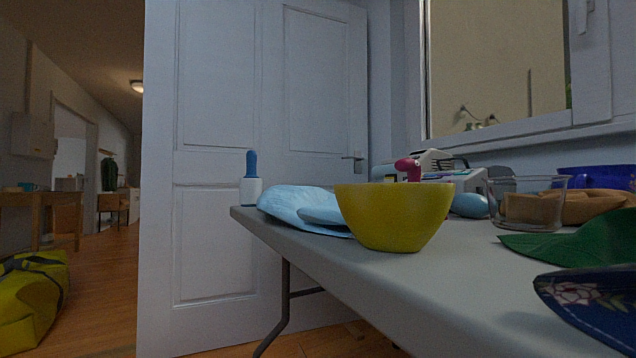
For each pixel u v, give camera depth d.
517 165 0.627
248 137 0.935
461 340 0.085
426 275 0.129
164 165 0.834
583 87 0.567
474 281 0.120
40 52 2.045
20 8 1.566
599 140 0.500
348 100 1.087
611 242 0.144
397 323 0.112
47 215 2.138
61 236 2.981
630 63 0.518
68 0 1.499
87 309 1.165
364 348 0.882
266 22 0.971
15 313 0.847
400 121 1.067
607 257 0.138
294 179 0.989
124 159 4.470
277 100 0.976
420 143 0.979
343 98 1.085
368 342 0.917
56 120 4.100
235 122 0.921
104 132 3.485
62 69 2.360
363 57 1.119
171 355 0.823
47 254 1.296
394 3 1.071
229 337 0.887
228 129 0.912
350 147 1.080
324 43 1.057
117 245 2.506
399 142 1.060
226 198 0.901
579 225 0.315
